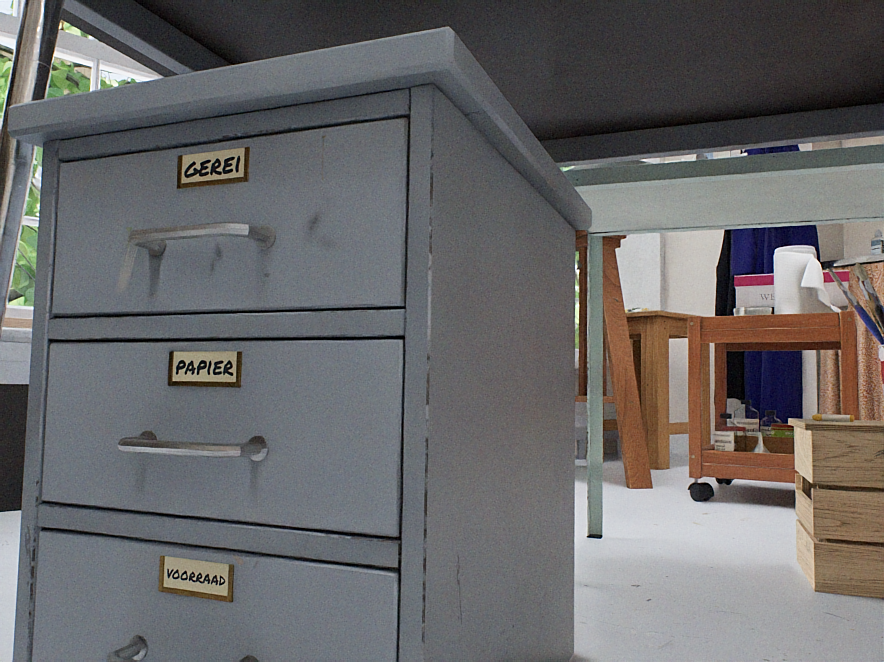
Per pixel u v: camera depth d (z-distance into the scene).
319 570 0.492
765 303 2.351
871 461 1.170
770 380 3.276
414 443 0.472
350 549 0.484
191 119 0.563
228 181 0.543
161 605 0.538
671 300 3.885
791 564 1.372
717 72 0.918
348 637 0.480
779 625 1.008
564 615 0.839
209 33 0.839
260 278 0.527
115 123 0.574
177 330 0.551
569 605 0.865
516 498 0.659
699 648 0.912
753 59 0.881
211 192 0.550
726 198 1.330
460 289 0.529
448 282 0.507
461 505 0.526
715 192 1.292
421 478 0.468
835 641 0.947
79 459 0.578
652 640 0.938
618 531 1.666
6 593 1.096
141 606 0.545
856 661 0.877
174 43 0.823
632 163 1.263
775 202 1.352
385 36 0.839
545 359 0.768
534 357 0.725
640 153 1.119
